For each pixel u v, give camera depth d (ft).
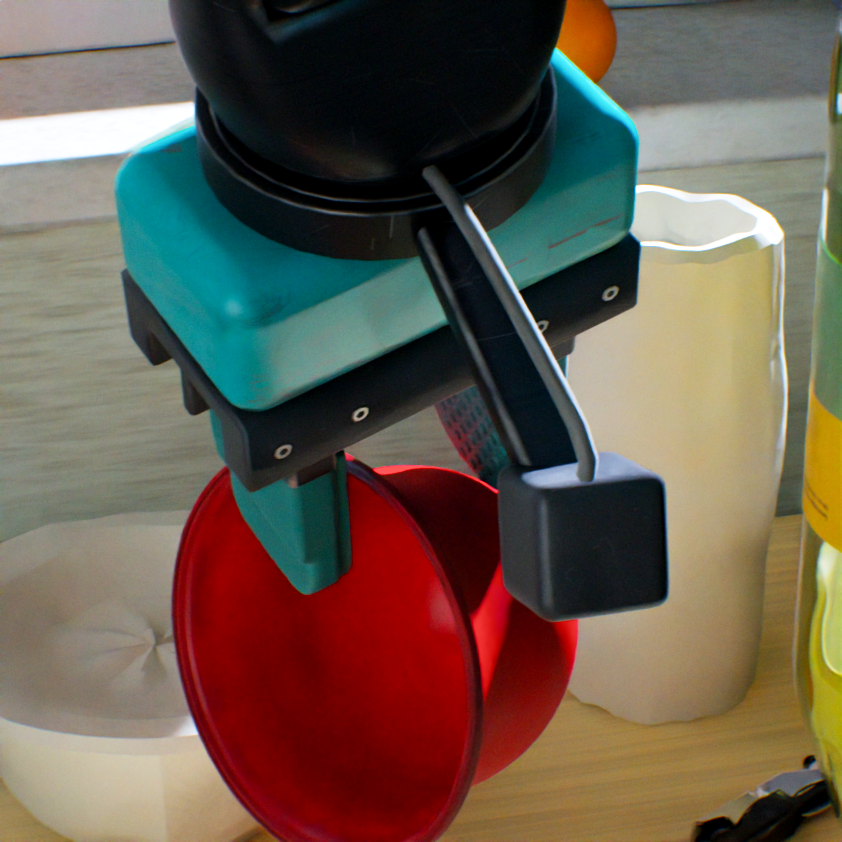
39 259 3.201
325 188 1.434
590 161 1.523
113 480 3.364
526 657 1.741
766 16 3.648
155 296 1.545
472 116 1.420
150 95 3.298
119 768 2.394
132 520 2.805
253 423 1.513
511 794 2.687
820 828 2.612
